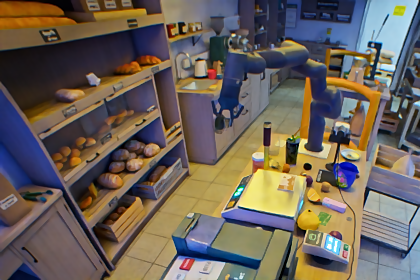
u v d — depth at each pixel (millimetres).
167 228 2436
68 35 1150
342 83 2331
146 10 1665
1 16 981
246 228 864
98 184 2041
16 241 1209
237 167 3063
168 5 2099
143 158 2272
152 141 2333
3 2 995
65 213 1490
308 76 1087
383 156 2031
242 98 3107
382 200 2753
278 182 1189
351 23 4642
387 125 3685
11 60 1205
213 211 2579
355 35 4785
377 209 2655
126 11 1446
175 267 841
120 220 2096
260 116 4052
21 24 1025
